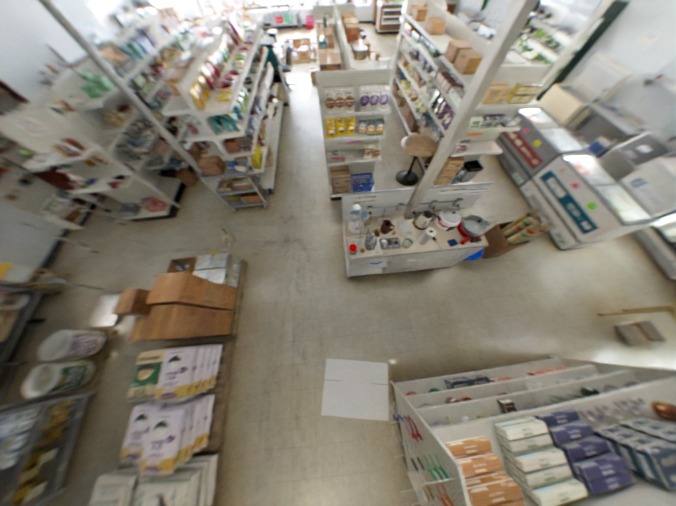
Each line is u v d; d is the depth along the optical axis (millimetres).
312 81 5489
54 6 1633
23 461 1489
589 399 1200
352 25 2887
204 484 1569
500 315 2490
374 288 2692
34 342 2380
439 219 1980
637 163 2890
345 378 2196
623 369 1575
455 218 1920
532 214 2189
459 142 2683
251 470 1832
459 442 1111
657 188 2684
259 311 2568
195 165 3621
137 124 3091
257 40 3217
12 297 2297
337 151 2686
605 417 1150
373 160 2632
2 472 1424
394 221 2139
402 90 4175
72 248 3076
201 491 1529
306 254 2955
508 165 3631
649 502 772
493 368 2114
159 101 3305
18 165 2616
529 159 3213
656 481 828
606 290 2606
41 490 1598
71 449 1873
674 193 2522
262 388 2163
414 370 2226
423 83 3414
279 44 5884
